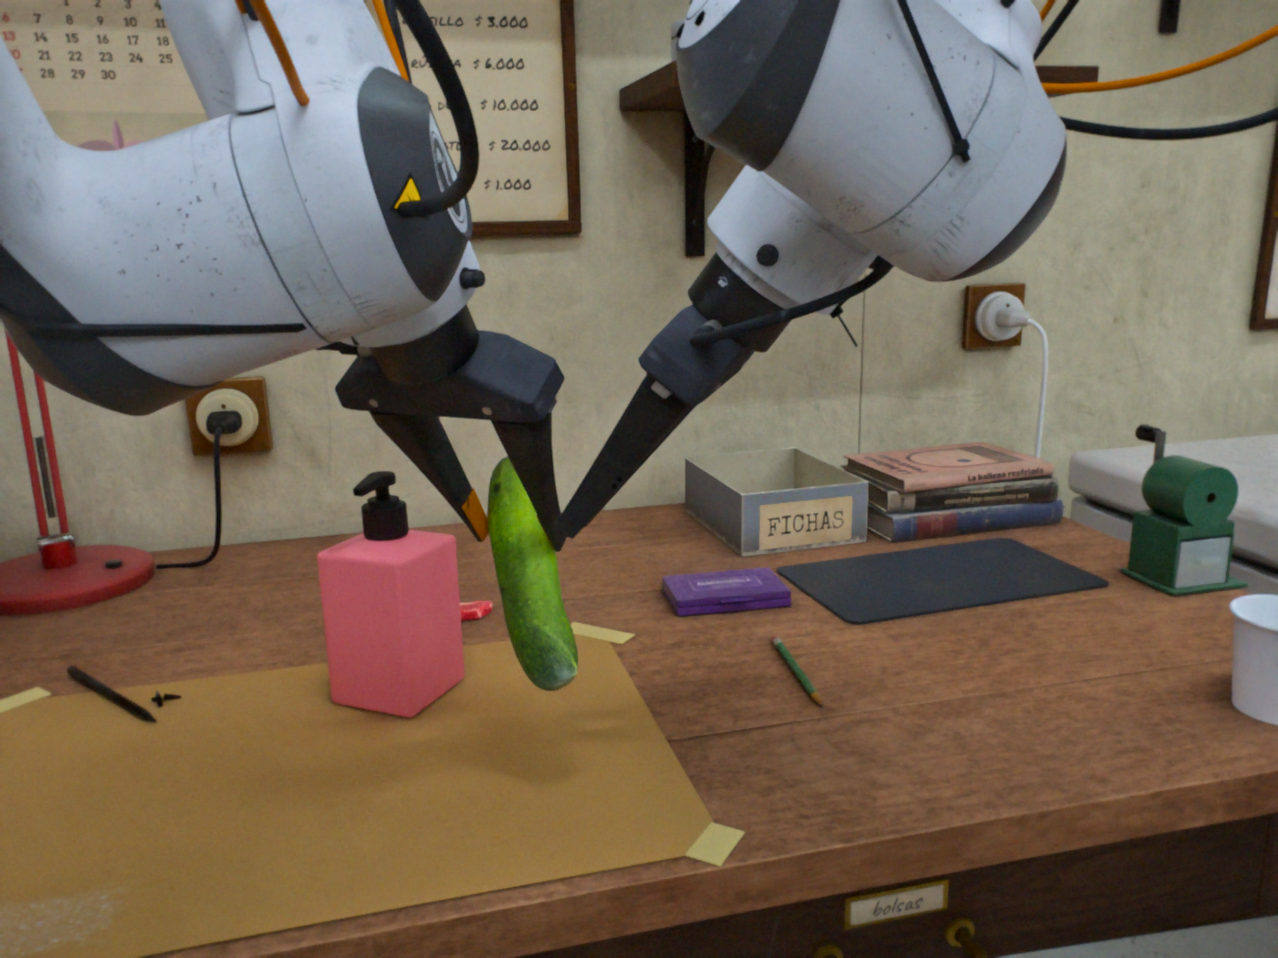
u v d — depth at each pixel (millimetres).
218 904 576
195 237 374
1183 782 681
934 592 1016
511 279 1243
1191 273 1488
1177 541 994
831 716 779
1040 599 1002
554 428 1301
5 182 347
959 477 1187
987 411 1457
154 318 383
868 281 517
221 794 686
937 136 418
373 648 778
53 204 366
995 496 1203
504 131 1190
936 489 1189
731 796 673
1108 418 1511
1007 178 430
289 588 1074
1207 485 987
